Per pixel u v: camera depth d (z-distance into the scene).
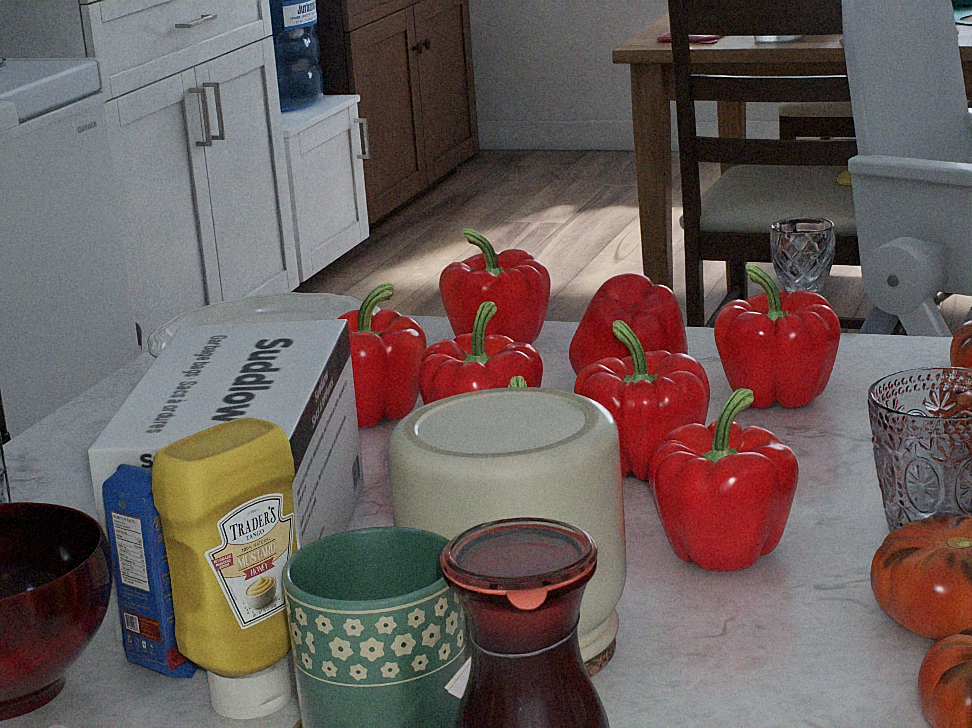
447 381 1.237
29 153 3.314
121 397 1.436
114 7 3.819
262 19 4.442
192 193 4.177
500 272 1.438
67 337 3.456
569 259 5.047
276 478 0.928
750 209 3.571
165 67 4.024
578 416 0.961
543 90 6.276
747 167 3.882
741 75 3.709
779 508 1.063
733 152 3.474
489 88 6.339
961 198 2.664
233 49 4.311
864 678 0.947
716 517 1.045
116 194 3.594
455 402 0.994
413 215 5.618
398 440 0.948
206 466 0.898
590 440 0.928
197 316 1.508
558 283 4.842
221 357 1.142
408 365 1.316
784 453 1.059
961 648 0.869
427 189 5.885
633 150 6.226
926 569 0.955
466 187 5.906
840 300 4.538
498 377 1.231
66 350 3.455
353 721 0.864
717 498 1.040
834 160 3.411
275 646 0.946
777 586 1.052
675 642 0.998
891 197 2.735
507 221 5.472
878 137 2.800
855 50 2.721
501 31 6.257
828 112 4.466
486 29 6.273
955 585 0.947
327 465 1.110
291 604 0.866
